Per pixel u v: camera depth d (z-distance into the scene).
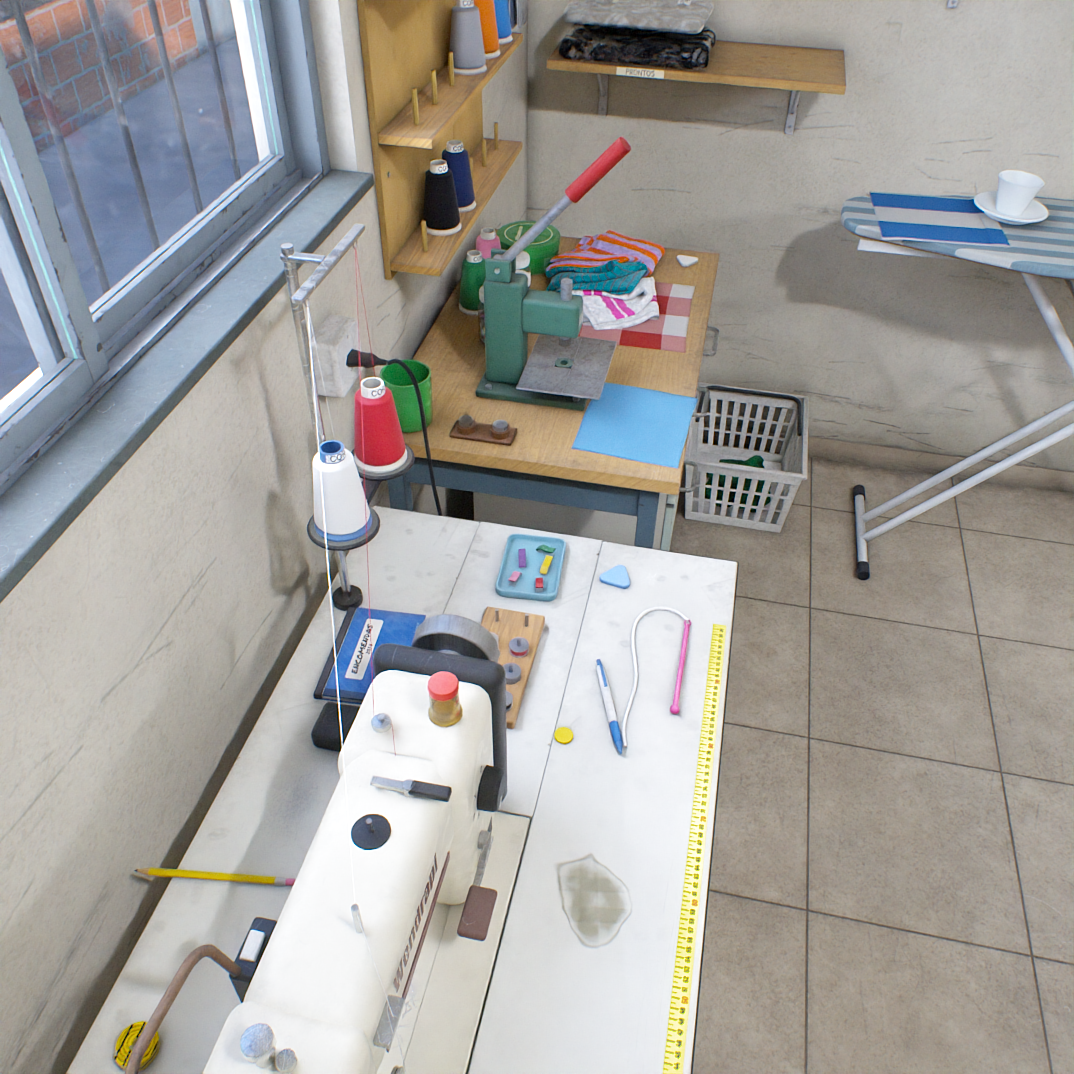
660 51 1.967
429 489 1.999
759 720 2.102
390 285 1.575
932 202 2.047
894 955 1.719
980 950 1.729
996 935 1.750
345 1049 0.658
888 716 2.118
